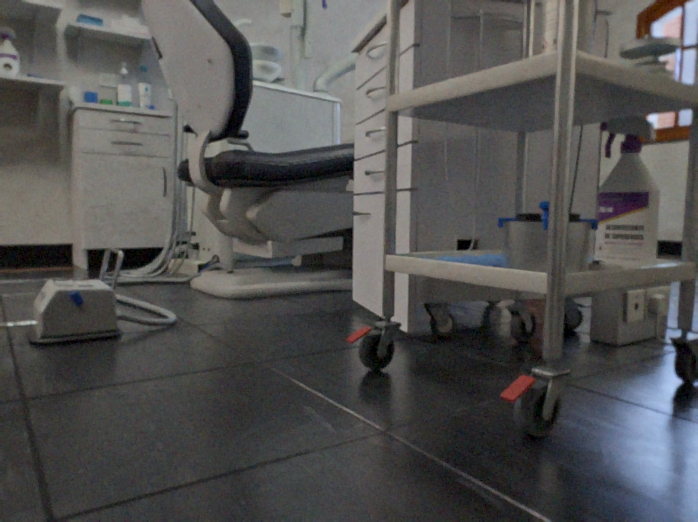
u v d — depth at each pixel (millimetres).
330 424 761
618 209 941
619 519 532
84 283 1256
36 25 2656
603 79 734
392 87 984
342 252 2364
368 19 3899
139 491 574
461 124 1110
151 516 528
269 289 1884
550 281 721
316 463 643
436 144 1213
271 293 1888
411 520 526
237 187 1872
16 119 2756
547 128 1149
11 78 2468
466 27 1206
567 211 711
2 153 2734
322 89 2958
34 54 2760
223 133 1864
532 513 544
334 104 2793
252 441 702
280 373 1001
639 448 694
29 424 753
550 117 1017
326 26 3712
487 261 979
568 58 690
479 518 531
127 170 2716
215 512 536
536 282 738
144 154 2755
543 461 655
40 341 1178
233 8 3338
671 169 4109
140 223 2772
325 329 1373
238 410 810
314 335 1305
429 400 863
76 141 2670
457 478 611
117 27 2837
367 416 792
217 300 1794
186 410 807
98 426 744
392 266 997
